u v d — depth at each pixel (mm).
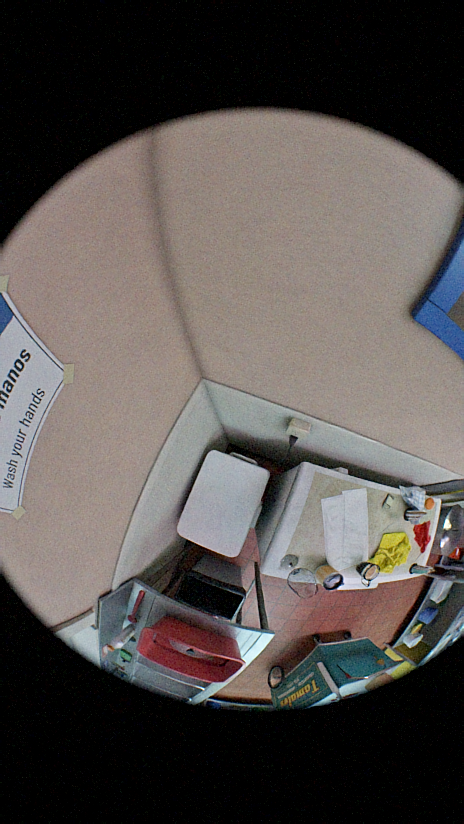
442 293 99
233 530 661
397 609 597
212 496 725
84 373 170
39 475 100
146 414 357
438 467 464
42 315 69
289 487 697
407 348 212
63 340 116
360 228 102
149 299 234
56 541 98
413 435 395
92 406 202
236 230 154
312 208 102
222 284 248
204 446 849
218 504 711
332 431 556
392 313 181
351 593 870
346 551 487
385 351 242
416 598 601
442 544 427
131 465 341
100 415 224
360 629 553
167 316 302
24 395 74
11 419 55
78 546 151
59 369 123
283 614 797
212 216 135
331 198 81
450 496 769
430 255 78
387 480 869
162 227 150
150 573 504
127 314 207
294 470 746
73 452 172
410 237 77
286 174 64
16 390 60
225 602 684
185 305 313
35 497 83
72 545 135
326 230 123
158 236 161
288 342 322
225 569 911
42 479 104
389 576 399
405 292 143
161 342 321
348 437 550
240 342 369
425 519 515
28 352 67
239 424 878
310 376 383
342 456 757
